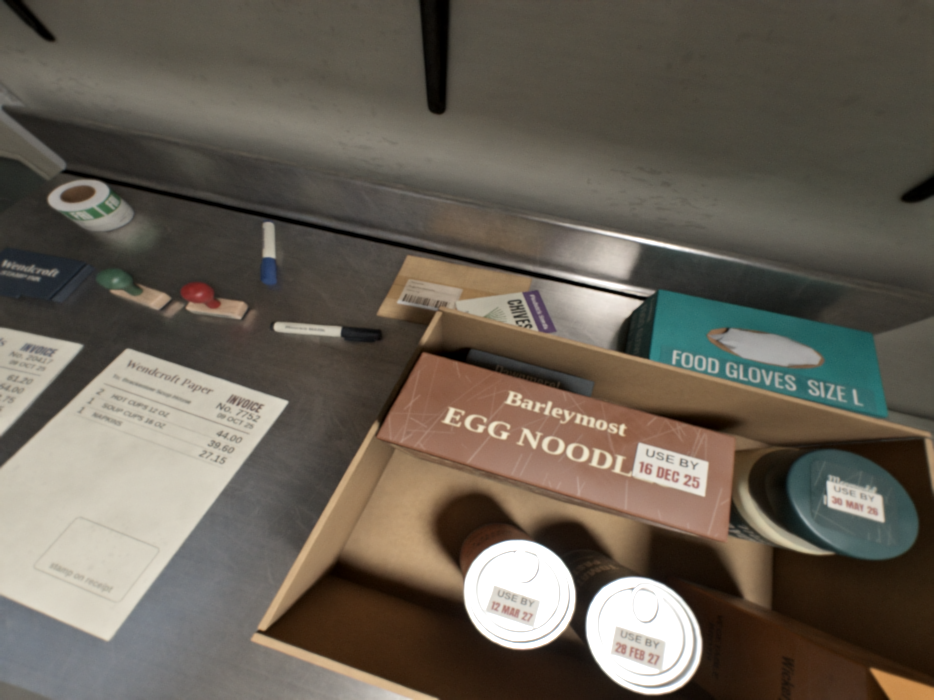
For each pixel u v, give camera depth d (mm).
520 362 377
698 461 189
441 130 412
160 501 381
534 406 200
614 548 373
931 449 291
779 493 260
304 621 252
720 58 288
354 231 567
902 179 337
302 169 480
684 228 455
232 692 316
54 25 412
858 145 320
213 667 323
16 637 327
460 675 244
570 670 302
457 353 440
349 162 495
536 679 269
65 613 335
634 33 287
